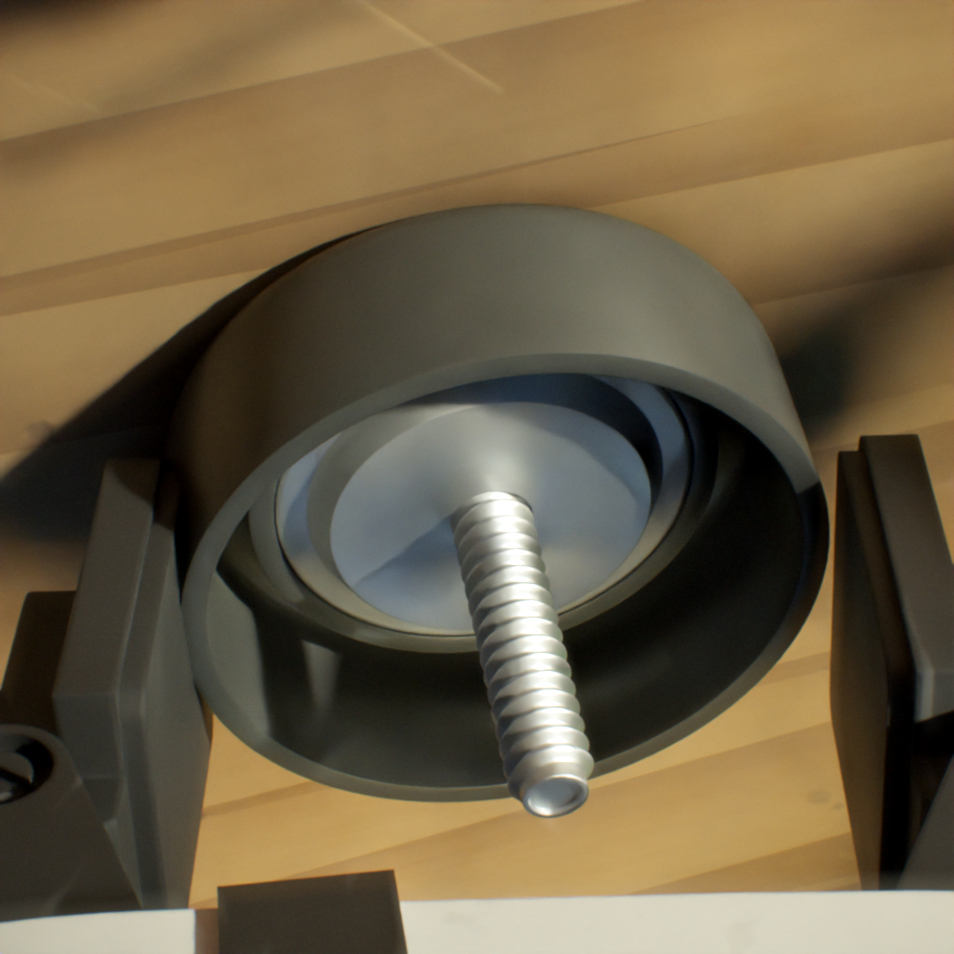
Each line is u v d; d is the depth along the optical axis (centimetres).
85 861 20.4
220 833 30.5
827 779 31.7
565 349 23.0
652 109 24.1
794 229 25.4
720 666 26.7
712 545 27.4
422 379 22.9
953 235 25.8
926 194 25.4
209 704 25.5
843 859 32.9
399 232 24.1
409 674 27.9
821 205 25.3
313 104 23.5
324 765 26.4
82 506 26.5
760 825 32.1
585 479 25.5
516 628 24.4
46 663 23.6
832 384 27.0
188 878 24.4
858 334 26.6
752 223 25.3
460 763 27.2
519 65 23.6
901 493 23.9
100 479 26.3
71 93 23.0
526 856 31.8
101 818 21.7
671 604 27.6
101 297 24.6
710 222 25.2
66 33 22.5
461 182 24.4
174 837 23.6
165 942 18.5
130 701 22.1
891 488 24.0
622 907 18.6
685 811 31.7
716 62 23.9
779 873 32.9
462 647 27.5
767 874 32.8
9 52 22.6
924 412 27.5
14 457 25.9
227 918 18.6
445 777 27.0
